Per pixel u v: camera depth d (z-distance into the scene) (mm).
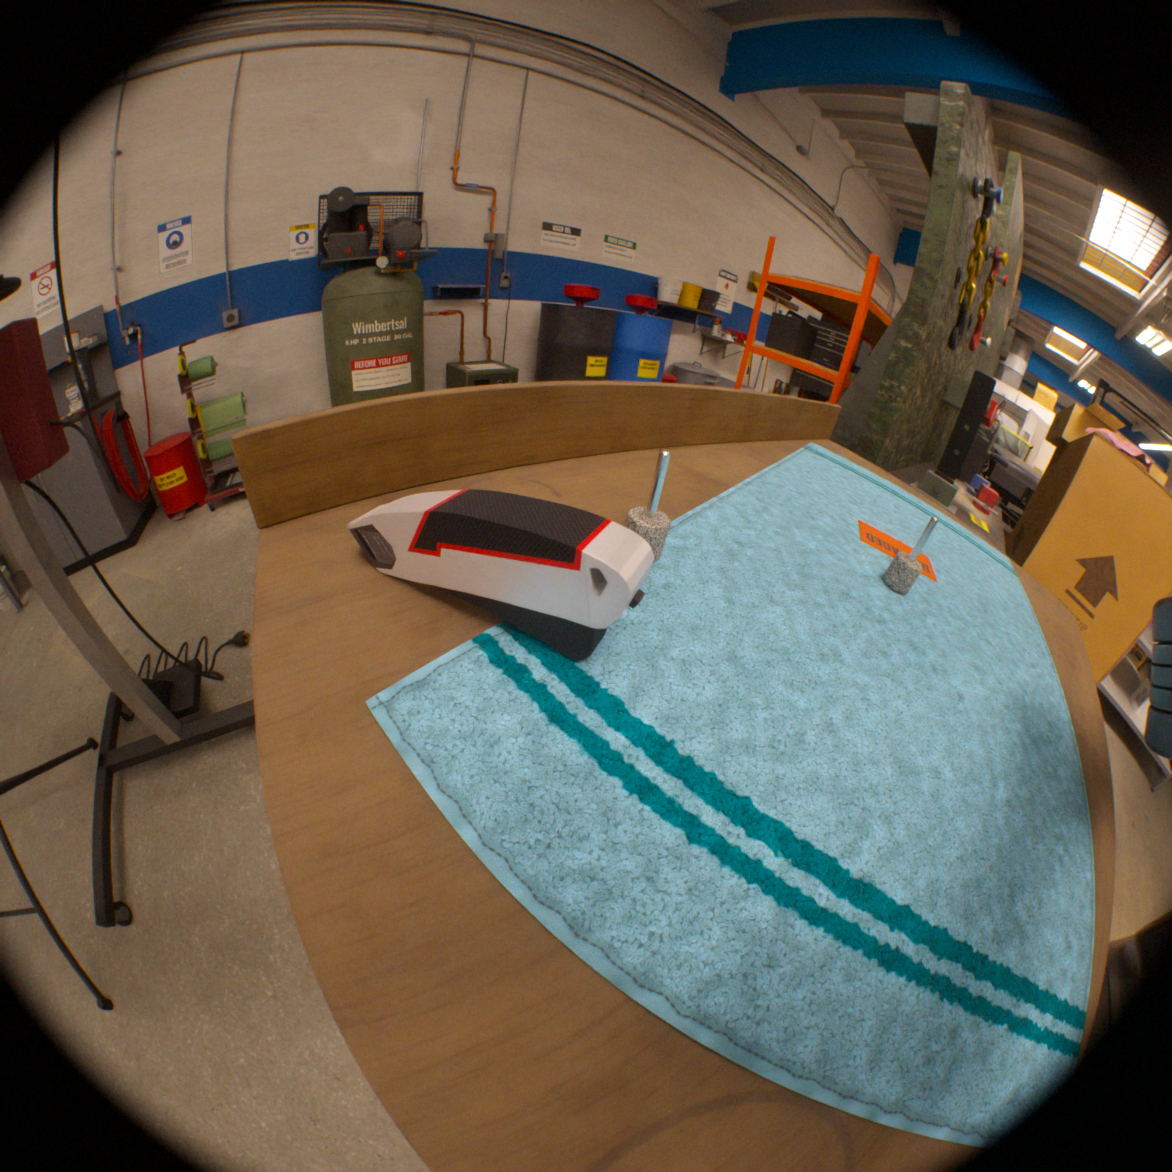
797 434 549
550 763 131
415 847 104
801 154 2404
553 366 2586
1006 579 316
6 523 210
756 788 128
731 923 90
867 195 3184
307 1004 429
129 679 557
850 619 212
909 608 231
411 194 1495
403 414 238
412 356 1891
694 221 2691
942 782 126
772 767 135
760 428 481
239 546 1563
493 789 121
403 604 186
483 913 92
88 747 606
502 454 304
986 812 109
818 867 103
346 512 245
